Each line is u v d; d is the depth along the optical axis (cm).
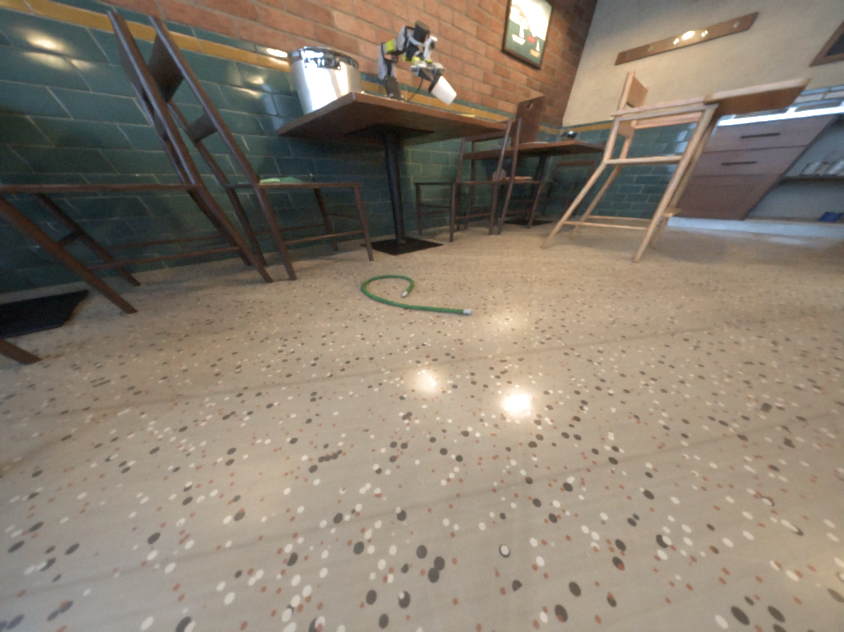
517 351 58.0
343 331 66.8
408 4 124.6
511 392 46.7
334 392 47.2
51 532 28.5
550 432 39.2
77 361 56.6
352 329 67.7
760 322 68.5
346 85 98.2
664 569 25.2
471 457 35.8
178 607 23.3
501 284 96.3
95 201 95.8
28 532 28.5
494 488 32.1
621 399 44.9
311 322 71.4
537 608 23.0
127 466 35.2
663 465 34.4
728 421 40.6
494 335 64.2
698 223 203.8
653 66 197.4
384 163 160.1
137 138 94.1
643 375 50.4
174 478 33.6
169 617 22.8
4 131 77.6
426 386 48.4
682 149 209.1
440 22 137.5
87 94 83.0
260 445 37.8
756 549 26.5
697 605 23.1
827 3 143.0
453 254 137.6
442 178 196.4
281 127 111.2
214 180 113.9
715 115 93.4
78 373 52.9
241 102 106.1
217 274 111.2
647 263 118.6
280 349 59.8
